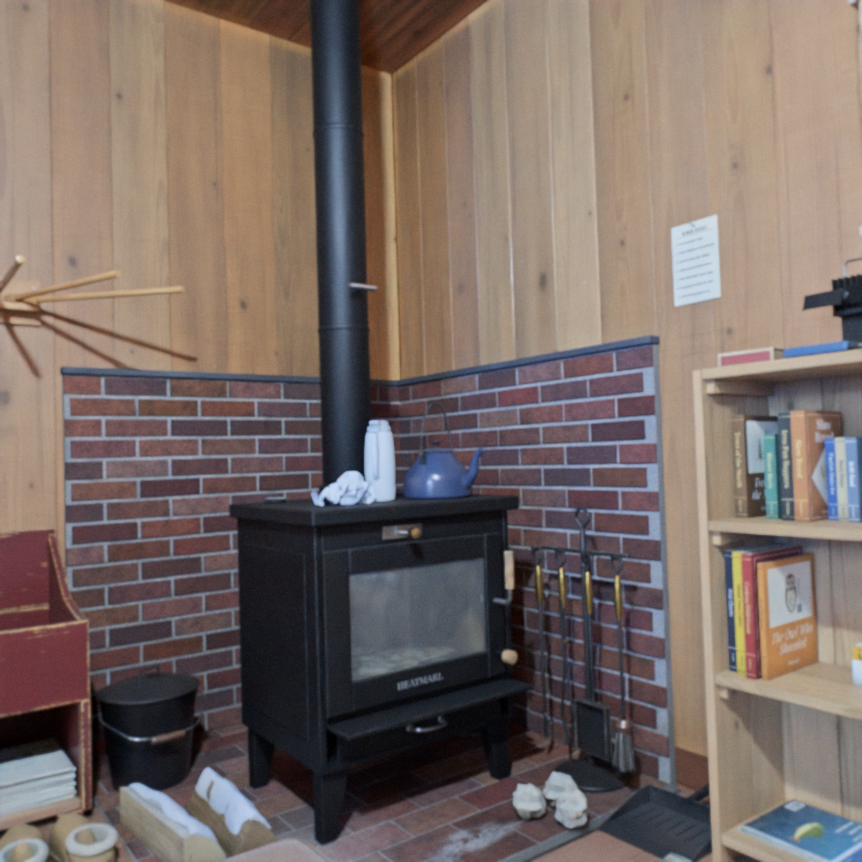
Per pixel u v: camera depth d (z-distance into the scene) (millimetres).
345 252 2249
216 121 2765
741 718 1749
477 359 2789
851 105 1721
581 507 2173
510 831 1856
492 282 2719
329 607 1805
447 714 2028
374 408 3071
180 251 2666
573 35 2399
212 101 2759
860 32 1605
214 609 2648
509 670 2161
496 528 2155
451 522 2061
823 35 1771
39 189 2408
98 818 2003
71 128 2472
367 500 2012
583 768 2143
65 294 2440
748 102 1923
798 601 1722
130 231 2568
